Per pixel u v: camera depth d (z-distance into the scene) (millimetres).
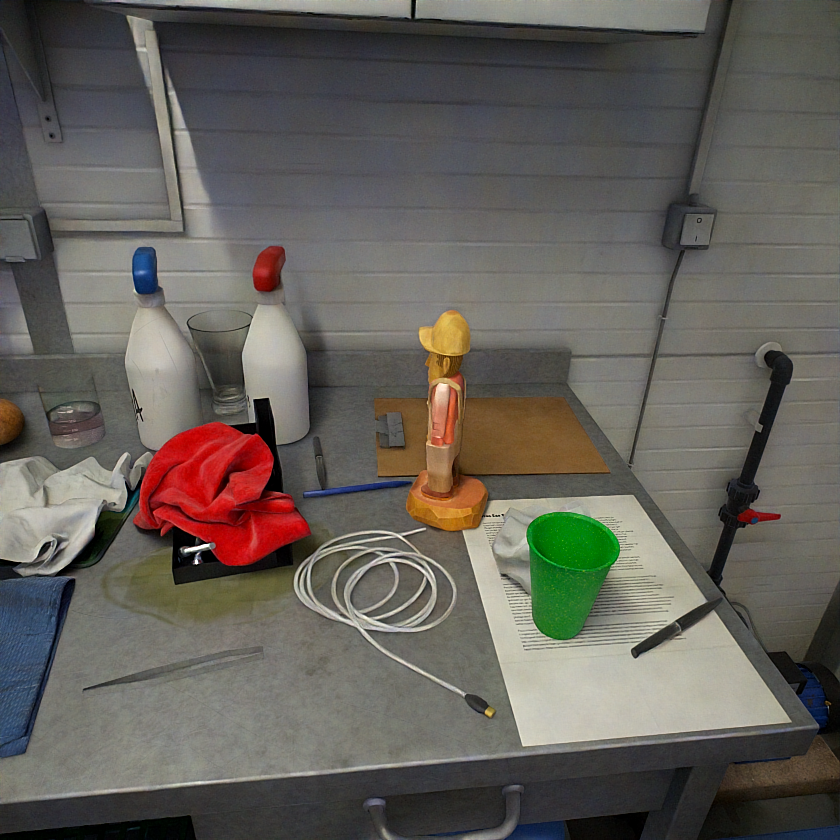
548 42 901
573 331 1121
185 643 603
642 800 633
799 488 1358
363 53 880
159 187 930
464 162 964
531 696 565
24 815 479
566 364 1126
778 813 1369
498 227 1017
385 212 985
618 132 970
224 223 964
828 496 1379
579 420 1021
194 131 902
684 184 1020
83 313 1003
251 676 573
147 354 824
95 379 1036
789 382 1149
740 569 1454
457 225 1008
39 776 487
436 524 763
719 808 1374
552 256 1050
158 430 870
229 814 564
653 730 541
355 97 906
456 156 959
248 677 572
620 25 660
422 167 960
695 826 681
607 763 537
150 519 695
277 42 862
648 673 592
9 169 894
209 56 860
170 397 852
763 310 1145
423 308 1066
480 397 1080
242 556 665
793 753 564
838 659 1585
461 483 802
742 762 1399
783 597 1517
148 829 1084
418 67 896
